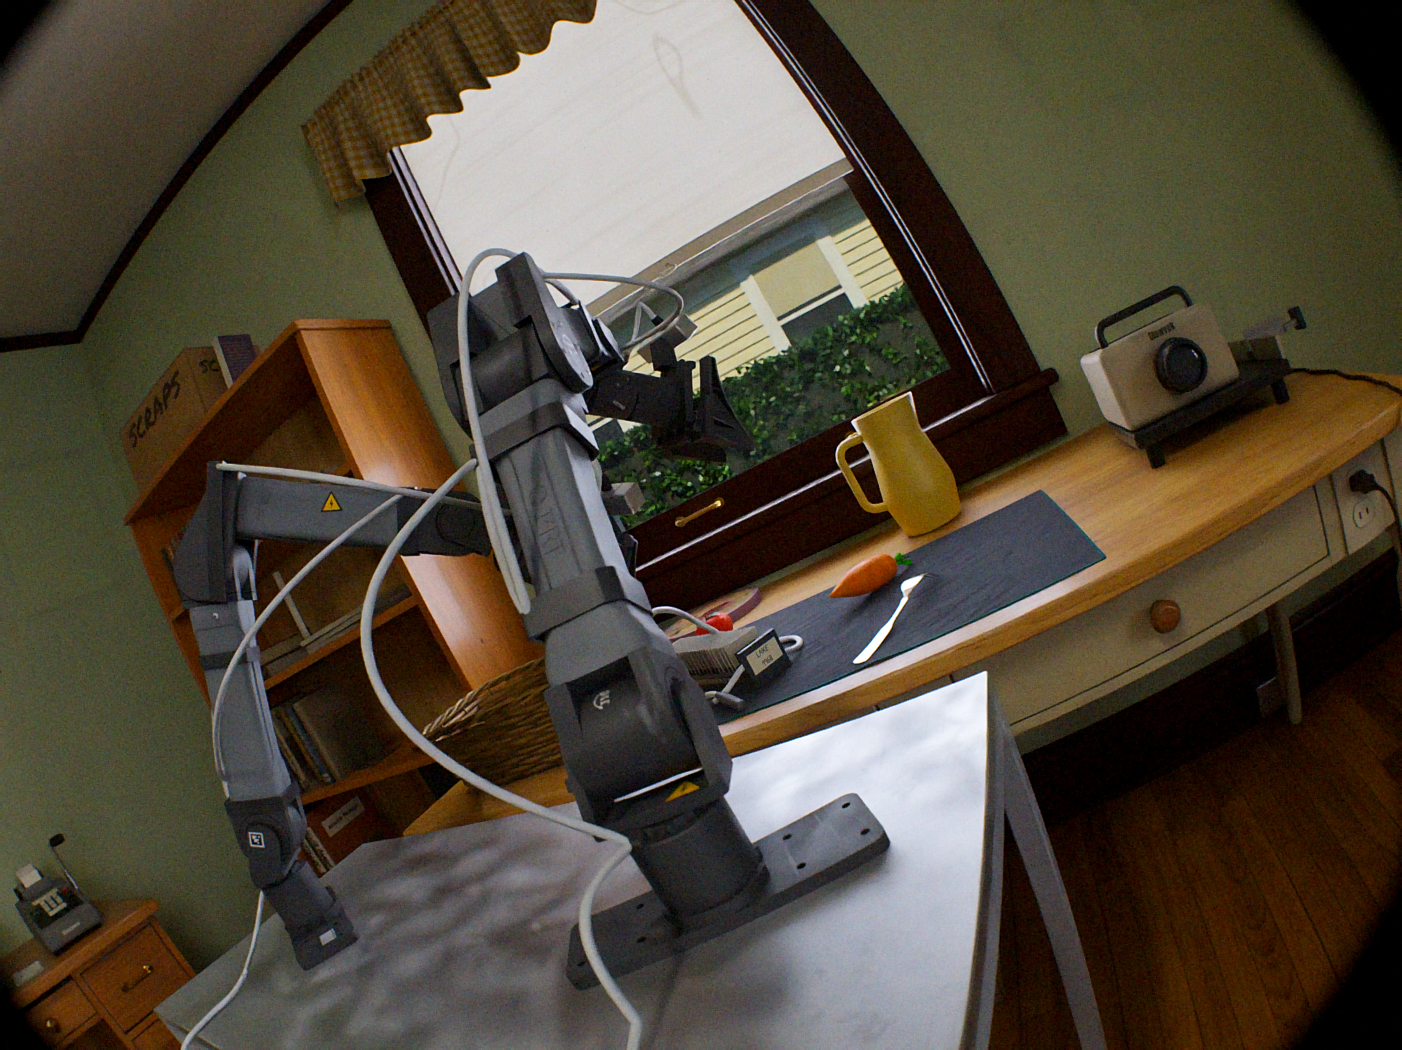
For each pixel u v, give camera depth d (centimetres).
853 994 26.5
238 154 161.7
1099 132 104.5
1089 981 52.0
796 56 116.6
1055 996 87.5
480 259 48.4
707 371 84.2
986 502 109.3
